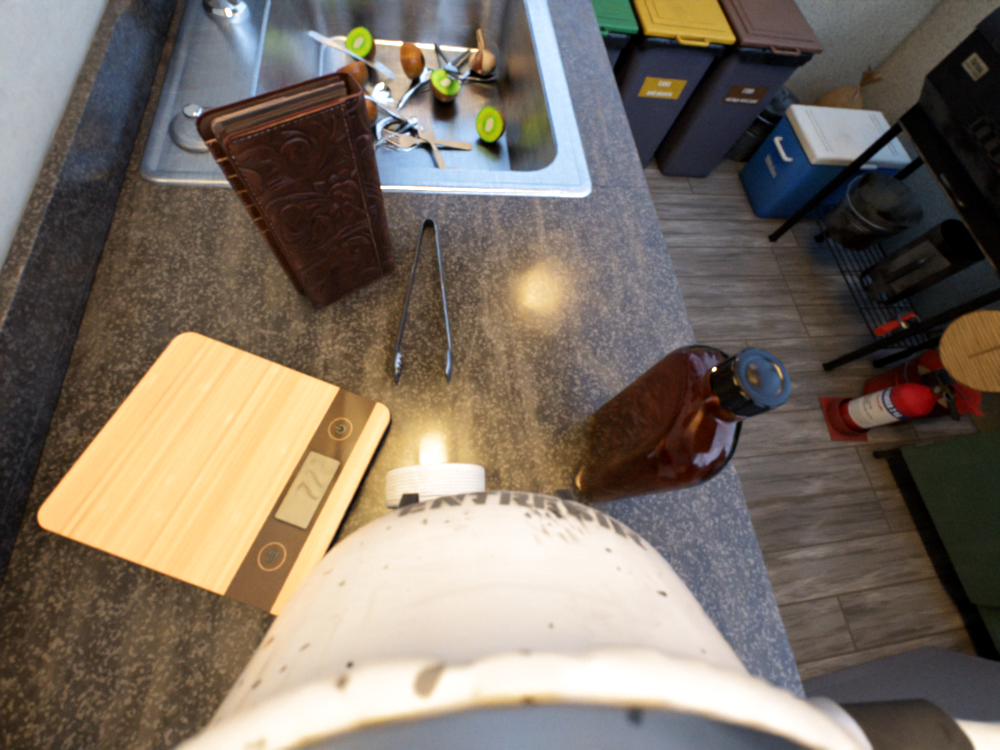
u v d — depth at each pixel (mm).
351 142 276
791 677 341
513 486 365
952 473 1226
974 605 1326
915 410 1259
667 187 1845
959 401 1425
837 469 1437
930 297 1726
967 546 1200
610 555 59
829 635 1222
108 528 290
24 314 310
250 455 322
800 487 1389
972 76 1070
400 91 774
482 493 74
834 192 1742
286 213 288
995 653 1278
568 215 496
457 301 427
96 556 300
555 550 57
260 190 262
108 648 282
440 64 821
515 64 712
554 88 578
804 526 1339
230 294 392
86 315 364
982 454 1156
